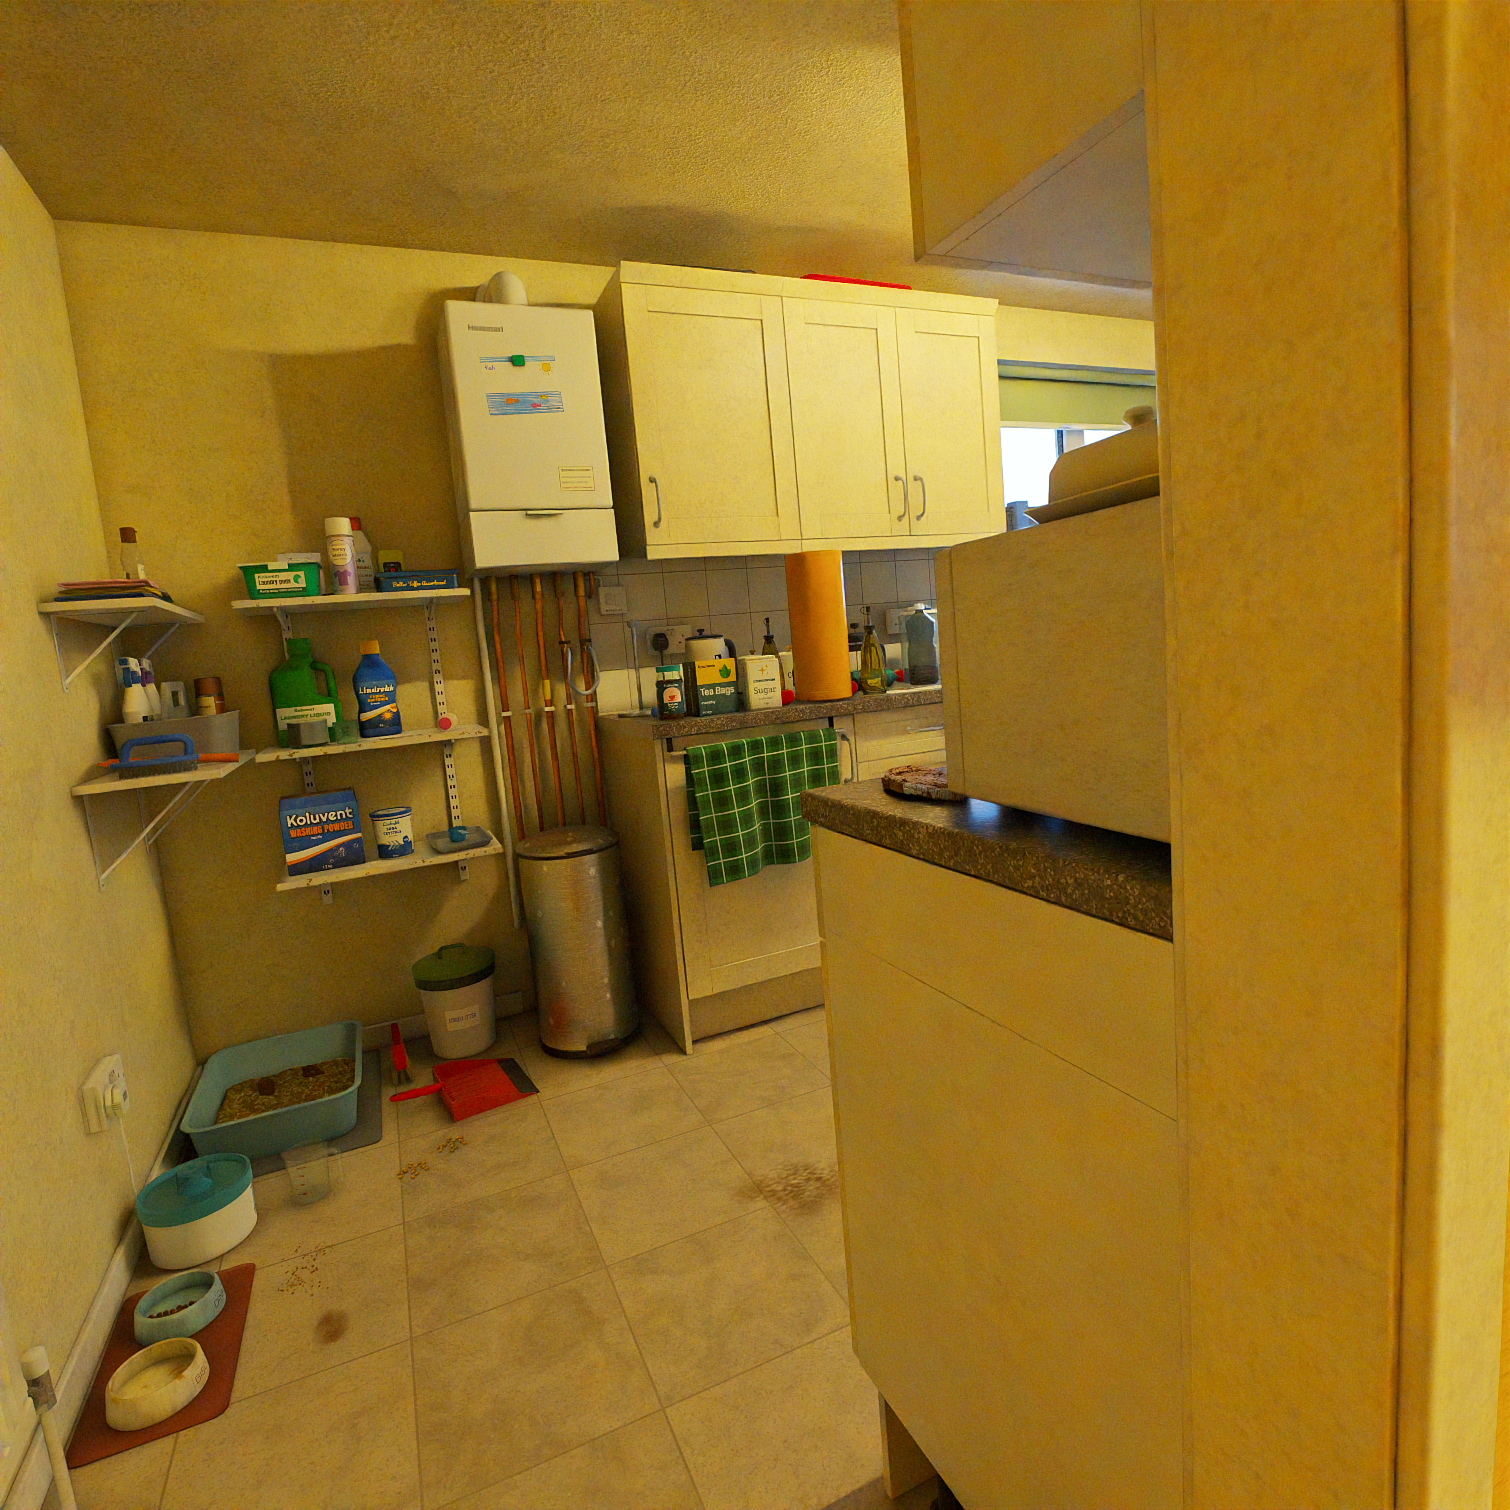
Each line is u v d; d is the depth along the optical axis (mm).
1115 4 507
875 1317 1043
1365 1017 368
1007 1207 767
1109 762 658
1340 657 359
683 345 2443
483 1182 1822
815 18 1650
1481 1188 369
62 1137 1436
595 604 2701
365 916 2503
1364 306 332
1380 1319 377
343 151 1934
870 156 2156
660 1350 1339
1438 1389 368
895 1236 969
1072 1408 718
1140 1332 634
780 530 2602
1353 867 365
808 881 2446
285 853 2205
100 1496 1158
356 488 2408
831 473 2667
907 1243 945
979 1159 798
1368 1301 382
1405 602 336
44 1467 1171
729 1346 1335
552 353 2308
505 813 2612
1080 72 537
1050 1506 764
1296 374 359
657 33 1653
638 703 2783
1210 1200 456
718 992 2419
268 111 1770
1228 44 365
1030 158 584
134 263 2157
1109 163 581
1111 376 3515
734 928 2361
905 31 687
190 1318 1441
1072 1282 698
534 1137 1981
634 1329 1386
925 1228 905
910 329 2735
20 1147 1284
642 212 2335
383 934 2527
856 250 2685
